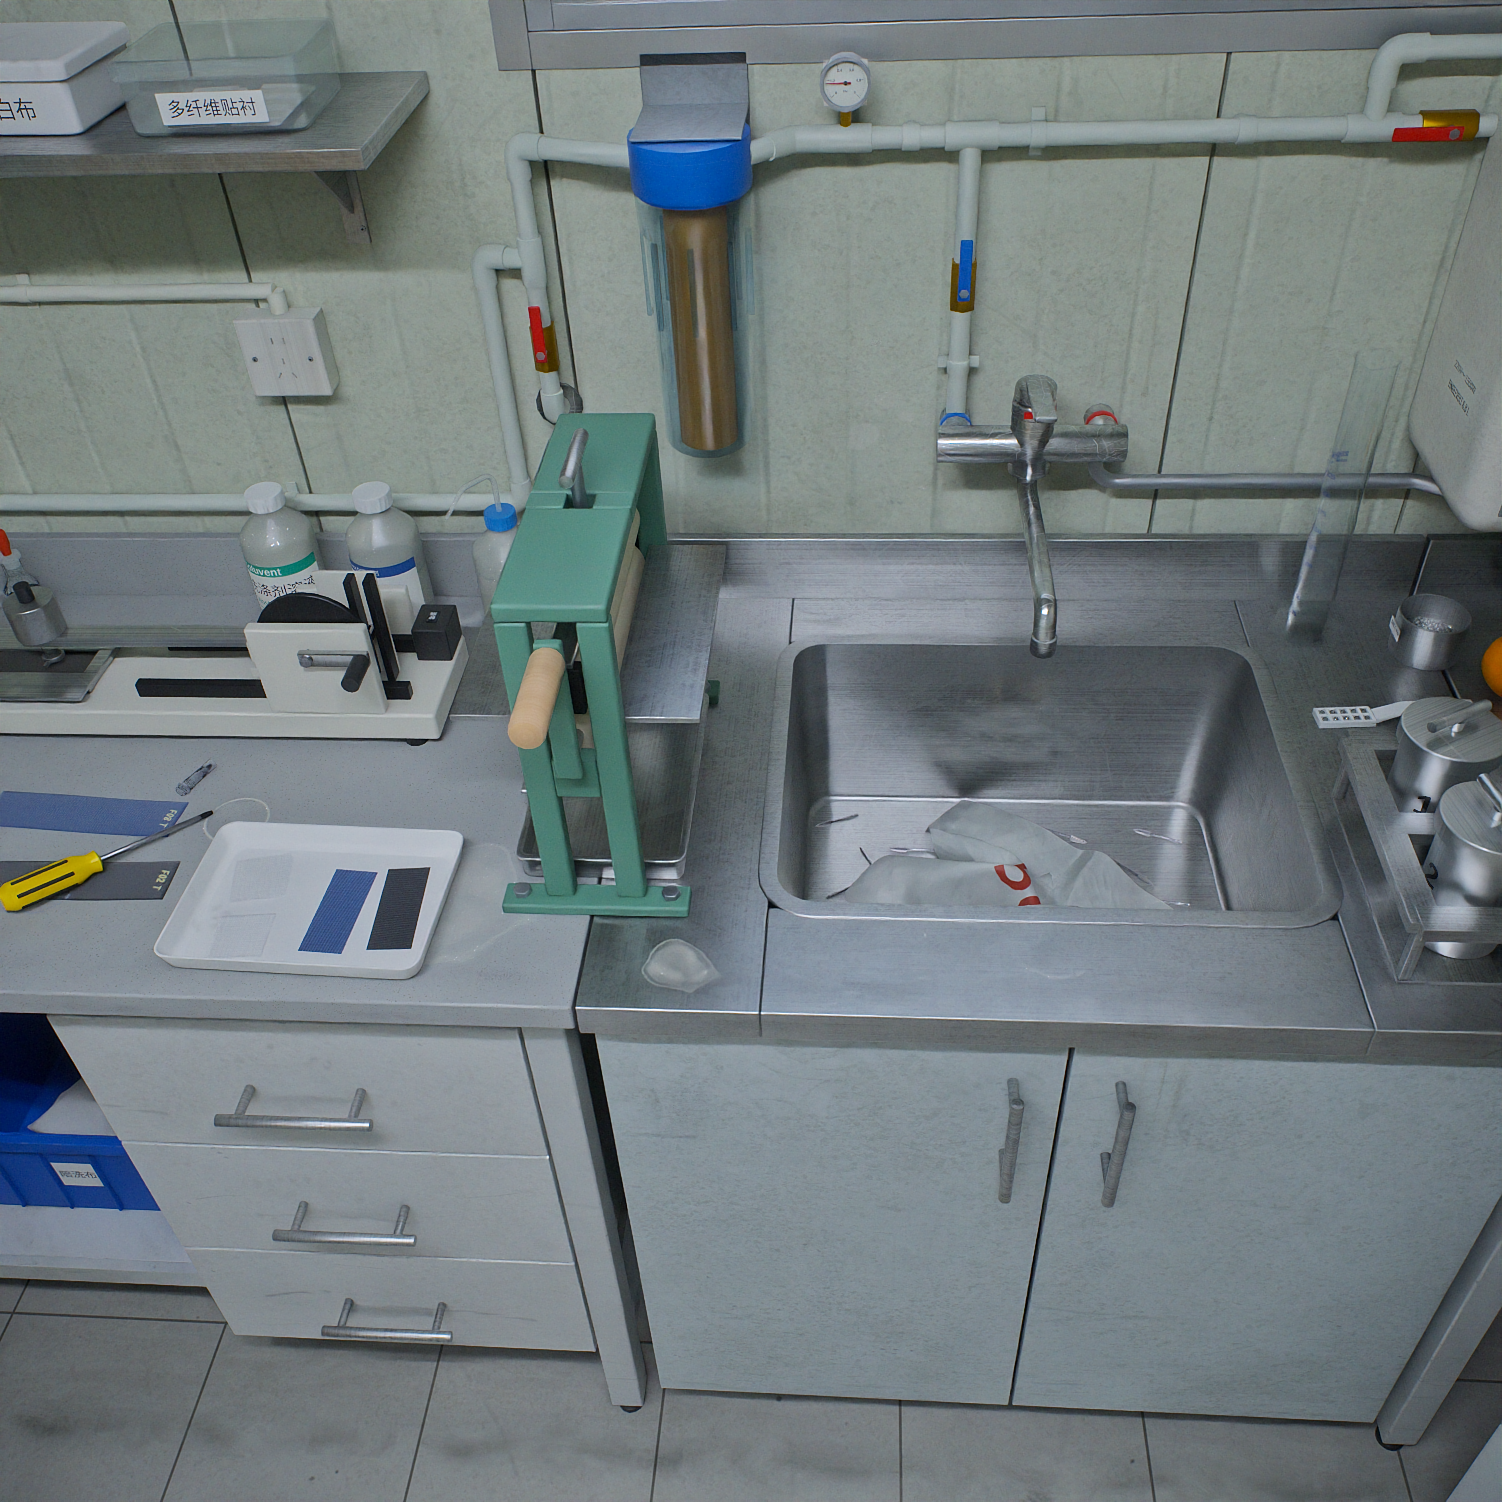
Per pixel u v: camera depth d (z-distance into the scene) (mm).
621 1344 1644
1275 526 1563
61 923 1284
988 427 1424
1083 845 1612
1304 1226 1365
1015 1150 1238
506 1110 1347
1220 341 1427
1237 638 1534
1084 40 1250
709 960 1219
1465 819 1119
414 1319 1642
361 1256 1553
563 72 1300
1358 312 1397
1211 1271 1431
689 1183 1388
